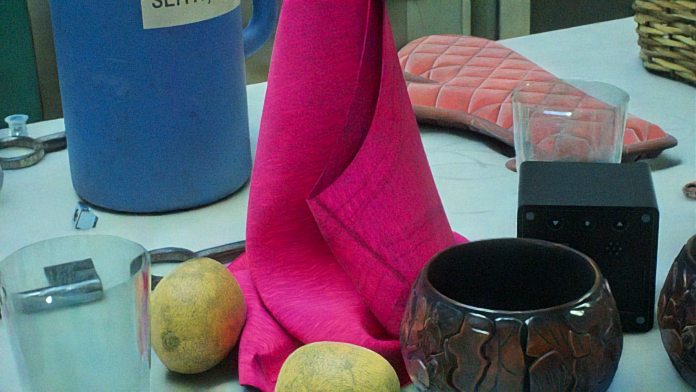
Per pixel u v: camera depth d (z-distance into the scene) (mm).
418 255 554
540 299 571
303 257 592
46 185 803
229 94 750
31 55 994
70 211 763
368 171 551
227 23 737
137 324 628
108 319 634
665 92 926
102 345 610
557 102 827
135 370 587
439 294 510
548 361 494
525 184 608
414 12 2576
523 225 589
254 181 589
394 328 565
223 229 730
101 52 716
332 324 559
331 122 570
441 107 857
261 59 1271
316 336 559
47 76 1010
